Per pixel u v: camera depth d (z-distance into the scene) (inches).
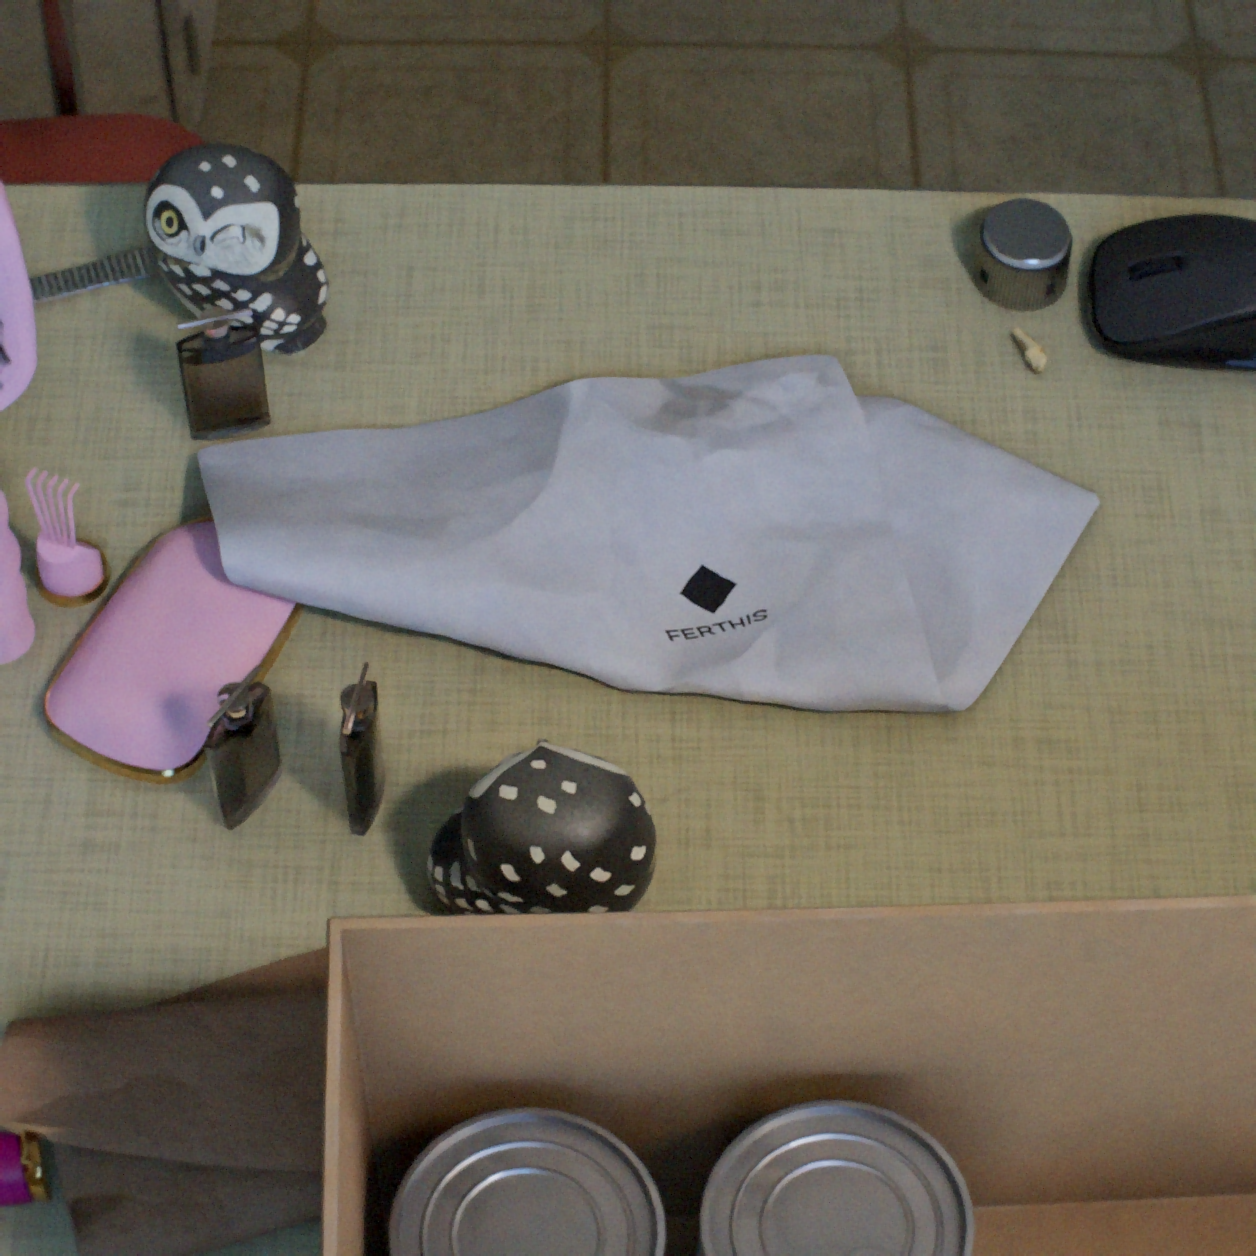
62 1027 37.04
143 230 45.80
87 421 43.63
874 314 44.92
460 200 46.18
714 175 86.13
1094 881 39.35
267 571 40.51
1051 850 39.62
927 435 42.83
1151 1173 35.88
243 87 88.09
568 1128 32.55
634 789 37.25
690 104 87.78
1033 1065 33.23
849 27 89.75
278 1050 36.88
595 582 41.27
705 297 45.08
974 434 43.63
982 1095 33.83
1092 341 44.68
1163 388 44.17
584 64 88.70
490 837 36.69
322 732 40.59
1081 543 42.52
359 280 45.22
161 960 38.55
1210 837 39.75
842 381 43.39
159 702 39.88
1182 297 43.67
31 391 43.95
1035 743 40.58
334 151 86.58
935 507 42.30
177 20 79.08
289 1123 36.25
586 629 40.72
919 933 30.57
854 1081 33.39
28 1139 35.80
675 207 46.13
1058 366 44.39
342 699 37.94
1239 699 41.02
